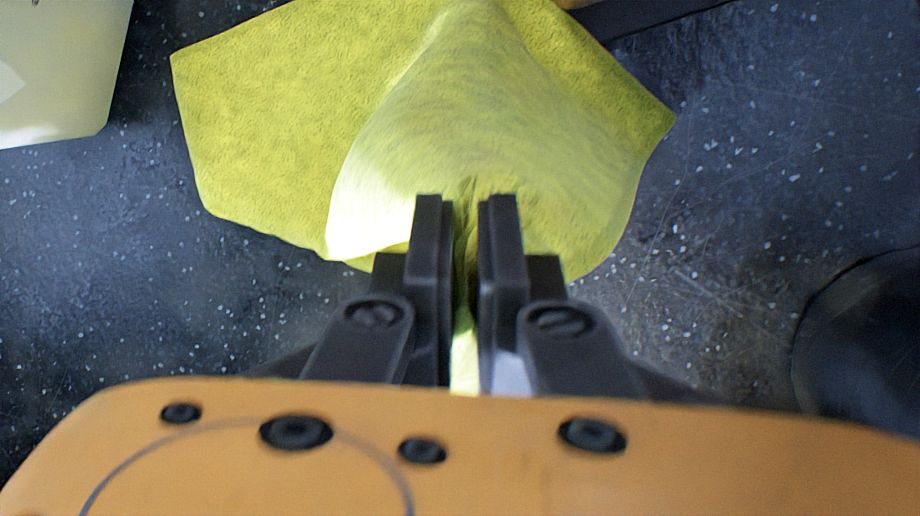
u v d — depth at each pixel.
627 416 0.089
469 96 0.238
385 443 0.087
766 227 0.311
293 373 0.125
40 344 0.413
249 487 0.082
